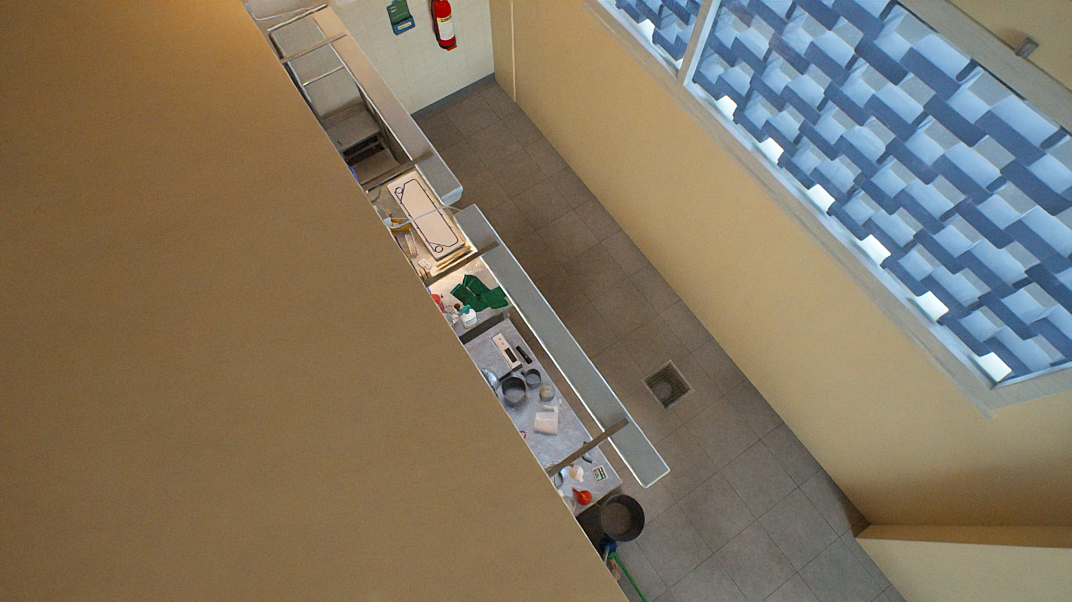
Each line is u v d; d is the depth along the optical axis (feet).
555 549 4.904
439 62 15.526
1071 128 5.313
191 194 6.390
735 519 12.397
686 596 11.823
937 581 10.361
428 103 16.576
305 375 5.544
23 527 5.030
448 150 16.387
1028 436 7.592
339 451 5.254
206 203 6.340
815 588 11.851
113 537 4.988
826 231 8.747
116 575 4.869
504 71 16.397
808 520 12.370
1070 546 7.368
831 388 10.891
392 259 6.033
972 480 8.934
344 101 14.725
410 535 4.963
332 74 13.836
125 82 7.055
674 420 13.258
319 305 5.835
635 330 14.147
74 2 7.622
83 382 5.546
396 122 7.376
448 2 13.604
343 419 5.370
